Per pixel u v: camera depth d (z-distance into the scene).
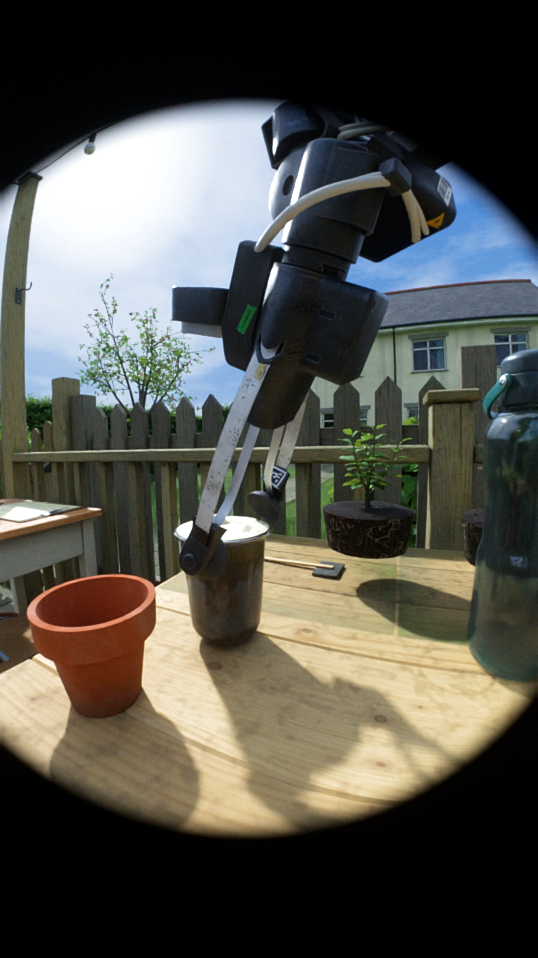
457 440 0.563
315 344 0.178
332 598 0.385
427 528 0.632
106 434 1.425
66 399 1.465
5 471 1.233
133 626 0.202
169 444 1.271
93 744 0.182
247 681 0.248
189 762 0.173
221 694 0.233
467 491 0.562
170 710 0.217
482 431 0.793
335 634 0.309
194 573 0.240
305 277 0.165
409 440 0.911
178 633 0.318
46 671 0.251
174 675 0.255
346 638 0.301
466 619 0.314
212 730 0.199
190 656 0.281
